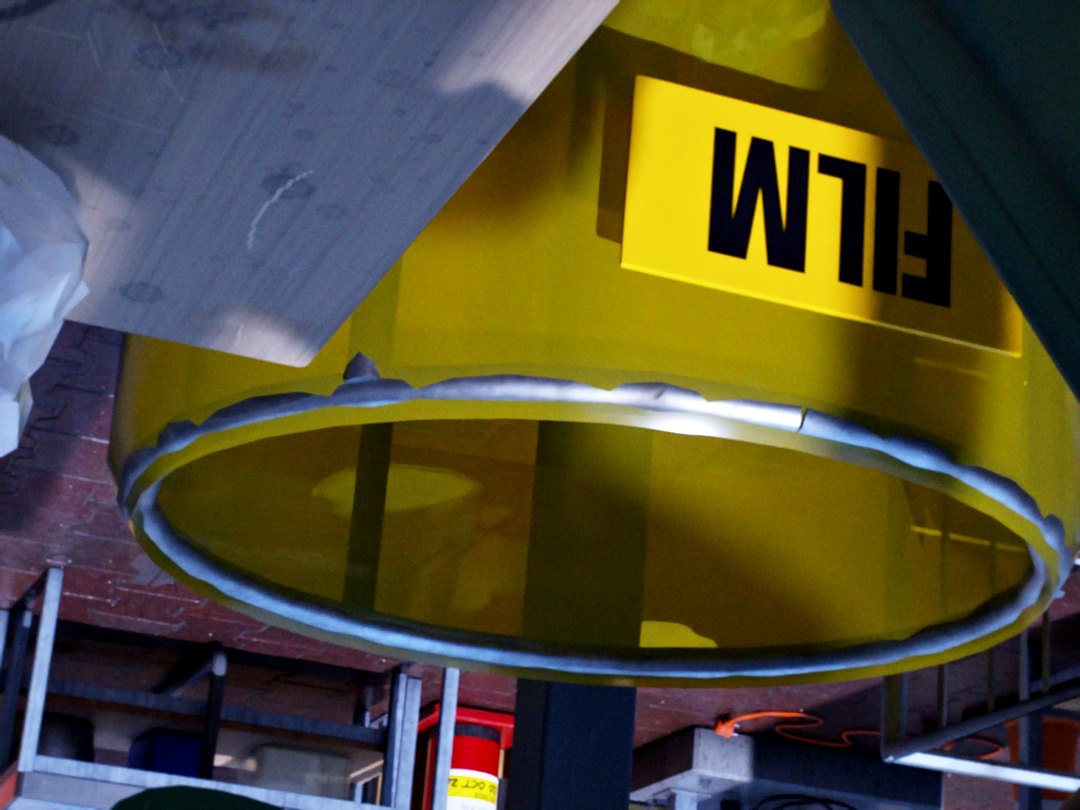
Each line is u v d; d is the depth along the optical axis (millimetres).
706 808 5132
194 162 505
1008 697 4406
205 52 458
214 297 576
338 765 4732
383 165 499
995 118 108
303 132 488
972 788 5197
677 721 4816
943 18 113
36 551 4004
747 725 4797
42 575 4150
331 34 447
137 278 569
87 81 474
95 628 4482
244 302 578
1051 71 104
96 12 447
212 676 4425
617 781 1187
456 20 439
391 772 4537
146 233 543
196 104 480
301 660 4584
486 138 483
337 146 492
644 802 5444
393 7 436
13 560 4070
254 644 4492
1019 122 106
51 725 4467
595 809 1178
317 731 4544
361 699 4860
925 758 1264
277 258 550
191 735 4553
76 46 460
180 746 4533
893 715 1265
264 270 558
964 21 111
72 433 3398
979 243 109
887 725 1265
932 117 113
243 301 577
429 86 464
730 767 4815
